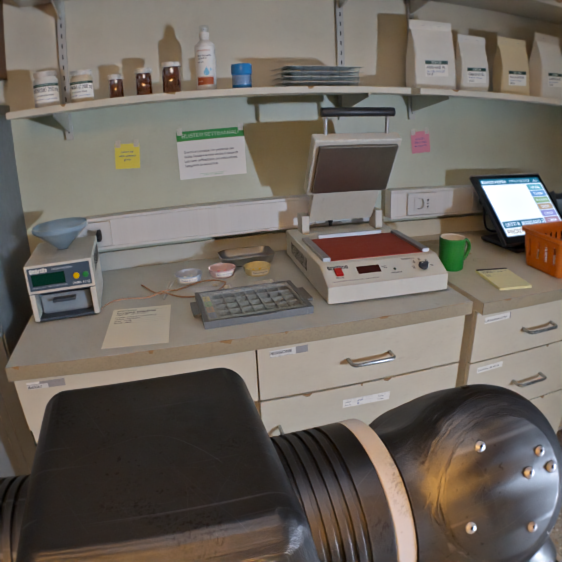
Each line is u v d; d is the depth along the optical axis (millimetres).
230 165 1483
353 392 1174
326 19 1395
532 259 1351
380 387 1190
